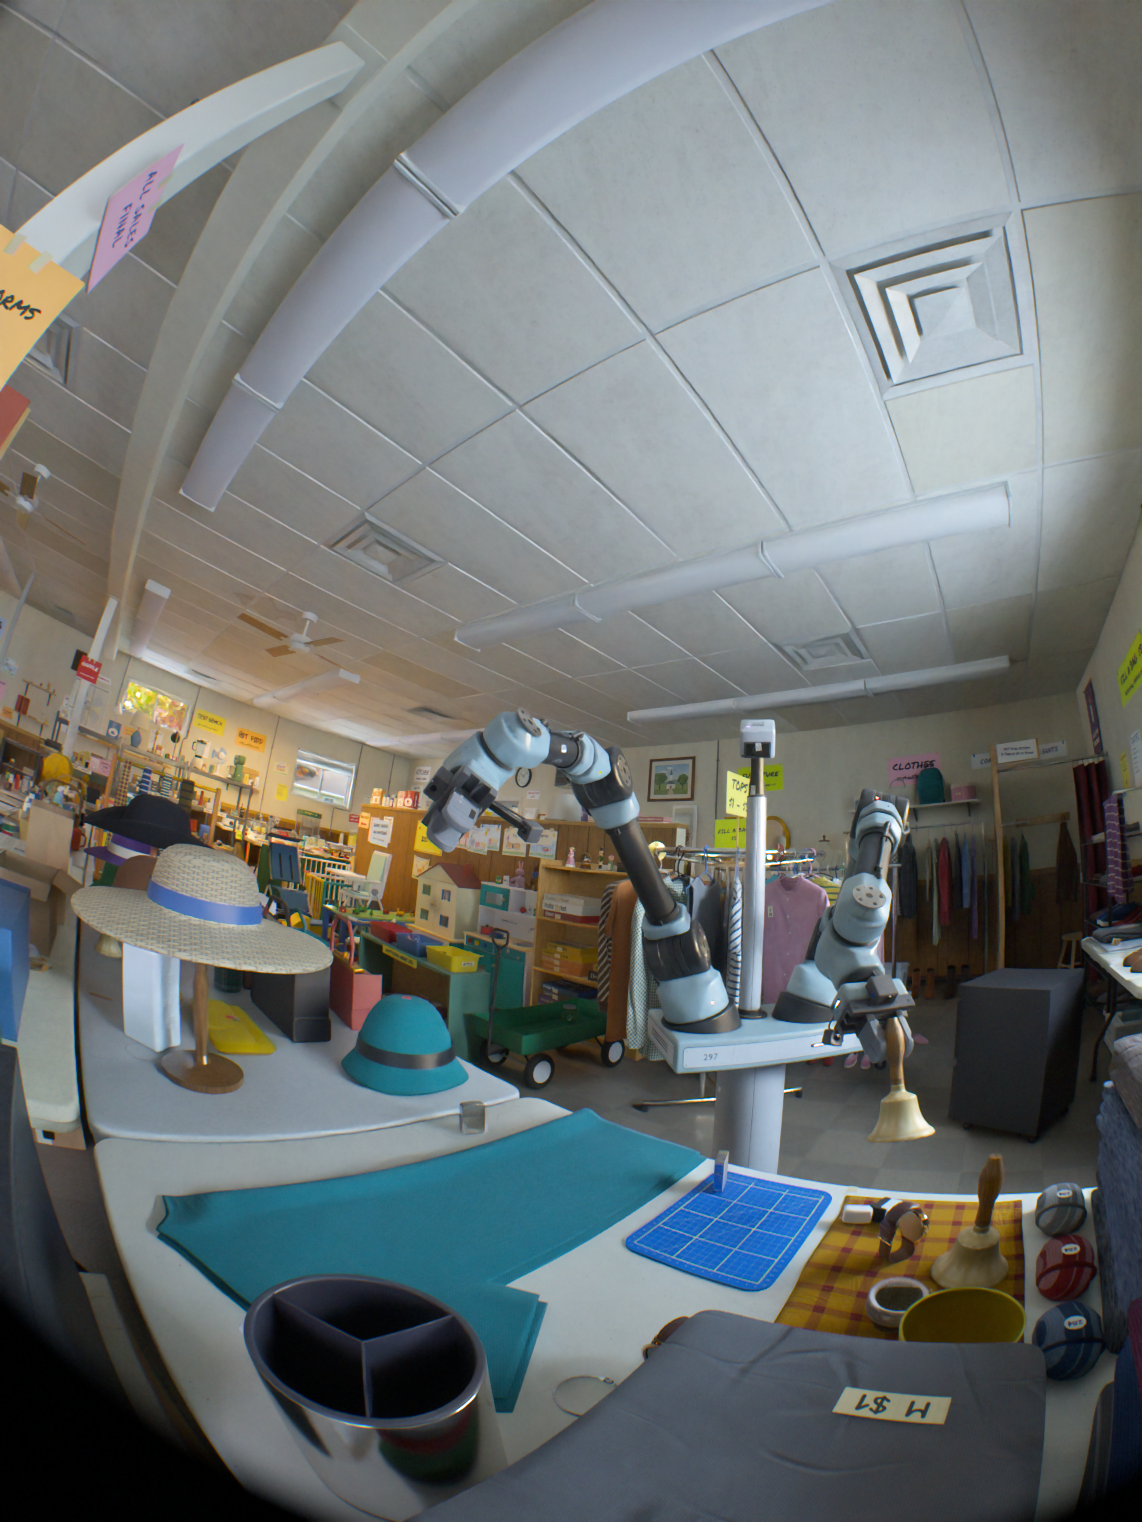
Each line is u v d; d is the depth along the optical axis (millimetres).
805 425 1925
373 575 3102
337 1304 101
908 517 2273
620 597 3083
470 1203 369
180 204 828
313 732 8067
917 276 1295
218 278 998
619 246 1288
